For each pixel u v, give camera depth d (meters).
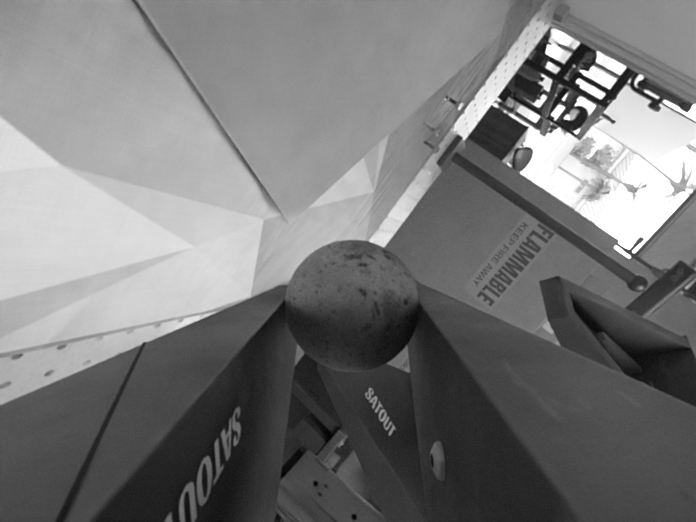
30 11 0.122
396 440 0.158
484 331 0.061
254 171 0.261
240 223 0.303
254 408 0.060
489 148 3.142
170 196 0.226
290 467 0.478
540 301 1.051
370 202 0.509
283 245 0.390
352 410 0.146
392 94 0.323
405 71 0.312
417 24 0.279
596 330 0.114
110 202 0.196
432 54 0.324
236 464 0.051
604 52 0.587
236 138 0.228
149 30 0.155
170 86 0.179
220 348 0.054
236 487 0.051
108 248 0.215
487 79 0.548
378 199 0.527
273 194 0.298
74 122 0.156
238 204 0.284
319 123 0.277
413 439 0.167
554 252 1.032
